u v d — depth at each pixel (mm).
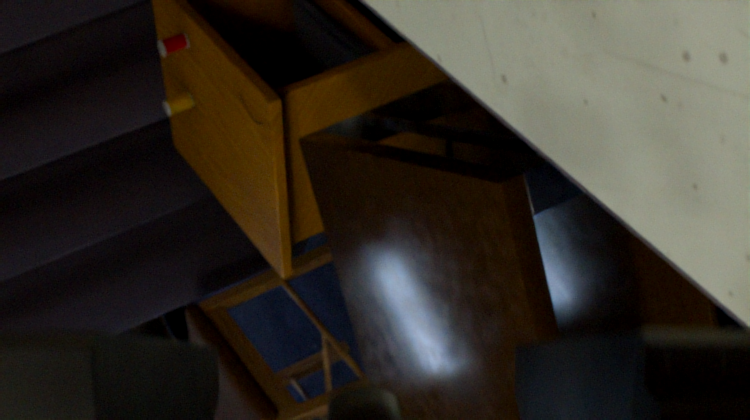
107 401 184
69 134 2591
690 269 627
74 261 3041
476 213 1539
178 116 2608
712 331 171
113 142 2879
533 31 669
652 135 612
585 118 658
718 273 608
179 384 220
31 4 2378
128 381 193
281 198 2249
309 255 3176
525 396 234
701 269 619
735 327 1860
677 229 623
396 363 1993
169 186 2865
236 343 2987
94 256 3059
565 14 637
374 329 2022
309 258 3167
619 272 1798
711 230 599
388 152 1743
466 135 1728
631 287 1785
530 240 1491
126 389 192
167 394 213
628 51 602
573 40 640
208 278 3214
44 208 2770
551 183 1486
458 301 1689
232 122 2300
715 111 563
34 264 2817
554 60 662
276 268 2411
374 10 843
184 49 2388
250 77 2139
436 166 1603
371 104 2281
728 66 544
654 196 630
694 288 1650
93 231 2823
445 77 2335
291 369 3431
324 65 2475
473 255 1593
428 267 1734
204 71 2330
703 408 159
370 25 2326
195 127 2527
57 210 2775
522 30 679
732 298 605
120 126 2653
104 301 3077
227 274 3247
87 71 2619
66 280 3033
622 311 1832
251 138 2239
